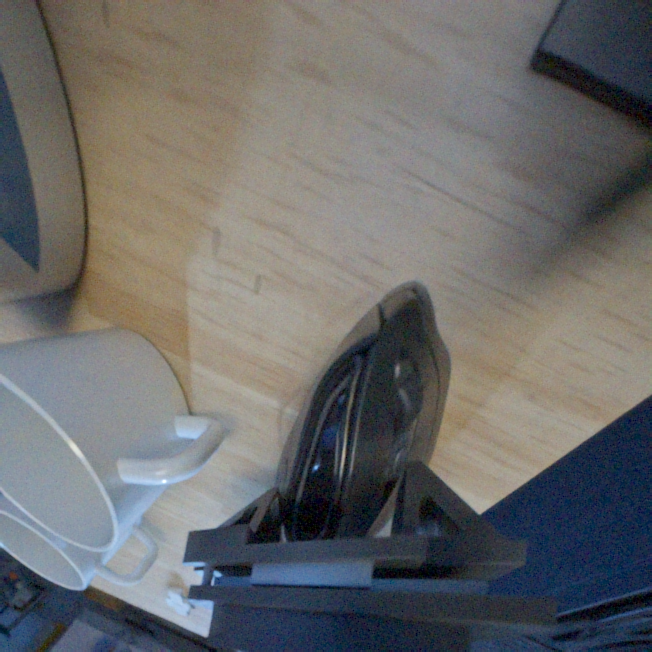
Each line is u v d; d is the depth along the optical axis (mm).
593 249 69
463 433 108
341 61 62
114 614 2469
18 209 78
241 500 177
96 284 112
